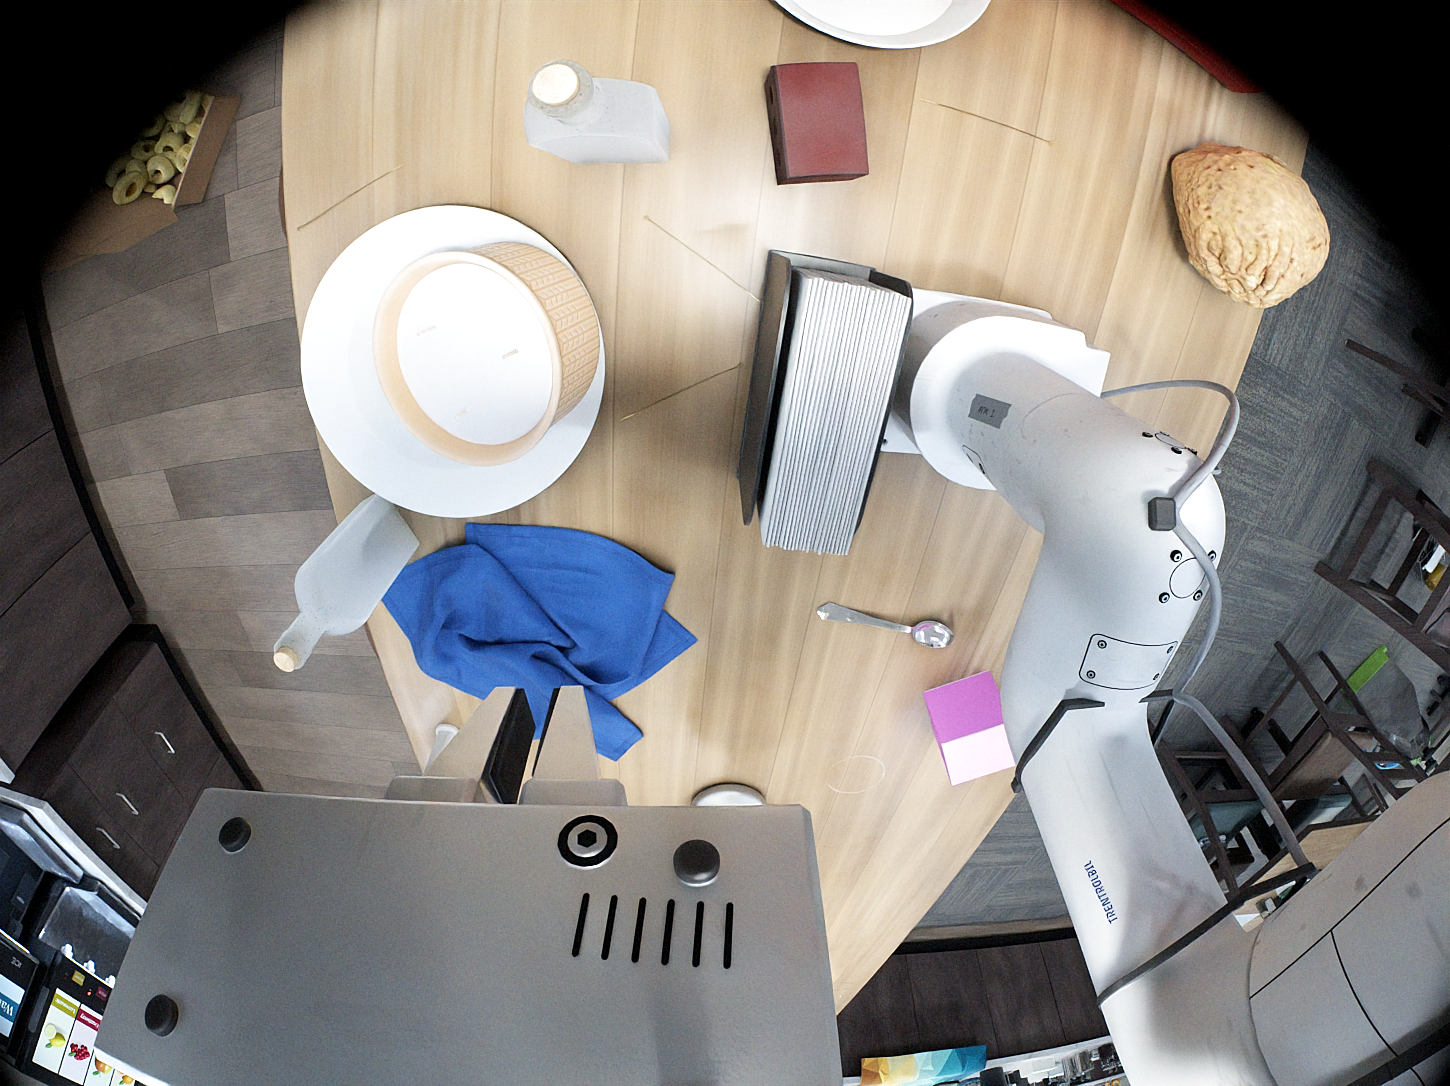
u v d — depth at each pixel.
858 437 0.310
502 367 0.307
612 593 0.523
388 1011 0.059
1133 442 0.192
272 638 1.669
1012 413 0.263
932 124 0.262
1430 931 0.061
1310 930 0.100
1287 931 0.111
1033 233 0.309
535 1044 0.058
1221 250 0.236
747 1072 0.056
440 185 0.282
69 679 1.155
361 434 0.383
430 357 0.309
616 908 0.071
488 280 0.266
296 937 0.064
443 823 0.079
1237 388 1.115
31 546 0.938
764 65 0.239
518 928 0.068
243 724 1.959
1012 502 0.279
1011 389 0.270
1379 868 0.082
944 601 0.541
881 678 0.609
